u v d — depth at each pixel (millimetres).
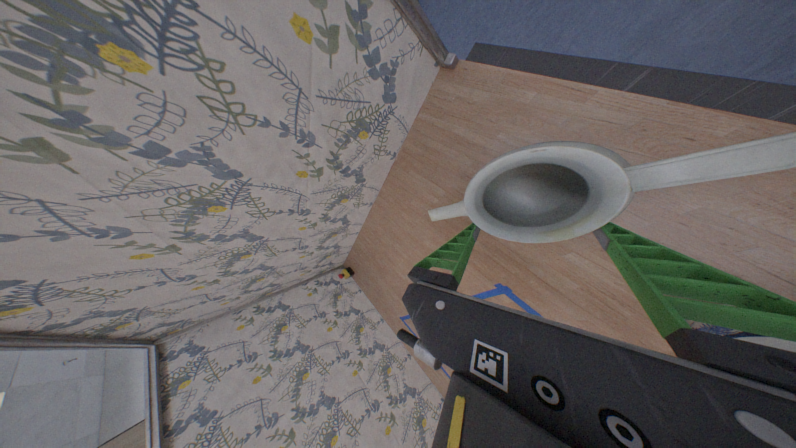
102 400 1475
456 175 349
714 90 155
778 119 142
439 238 436
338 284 922
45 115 137
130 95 151
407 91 307
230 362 546
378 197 560
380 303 829
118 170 184
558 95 219
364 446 516
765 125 145
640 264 79
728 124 155
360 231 728
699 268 69
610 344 52
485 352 59
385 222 578
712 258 182
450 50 909
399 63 259
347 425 536
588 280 258
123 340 421
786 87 137
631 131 191
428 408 648
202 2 136
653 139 183
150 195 218
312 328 710
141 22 129
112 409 1462
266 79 192
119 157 177
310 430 501
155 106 164
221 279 451
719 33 463
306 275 808
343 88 244
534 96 235
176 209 249
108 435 1372
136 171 193
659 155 184
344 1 177
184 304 449
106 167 178
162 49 142
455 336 68
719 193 168
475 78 274
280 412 506
